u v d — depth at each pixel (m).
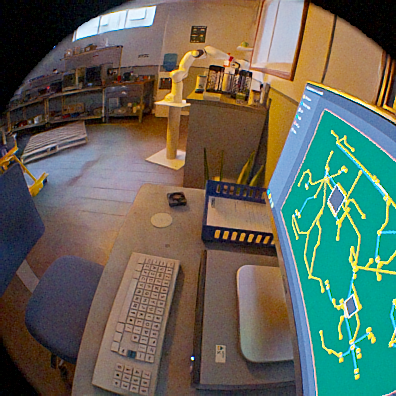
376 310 0.147
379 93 0.348
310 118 0.328
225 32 2.904
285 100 1.118
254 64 2.216
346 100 0.220
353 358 0.153
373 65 0.346
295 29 0.908
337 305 0.206
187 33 2.911
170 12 2.507
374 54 0.322
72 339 0.598
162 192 0.805
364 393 0.115
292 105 1.009
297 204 0.353
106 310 0.447
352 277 0.193
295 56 0.874
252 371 0.321
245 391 0.362
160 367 0.379
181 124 3.647
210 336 0.364
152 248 0.609
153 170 2.335
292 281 0.324
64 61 2.862
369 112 0.177
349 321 0.179
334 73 0.566
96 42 2.744
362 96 0.439
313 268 0.273
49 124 3.313
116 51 3.020
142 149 2.706
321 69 0.637
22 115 3.526
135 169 2.311
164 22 2.677
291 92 1.018
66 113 3.618
